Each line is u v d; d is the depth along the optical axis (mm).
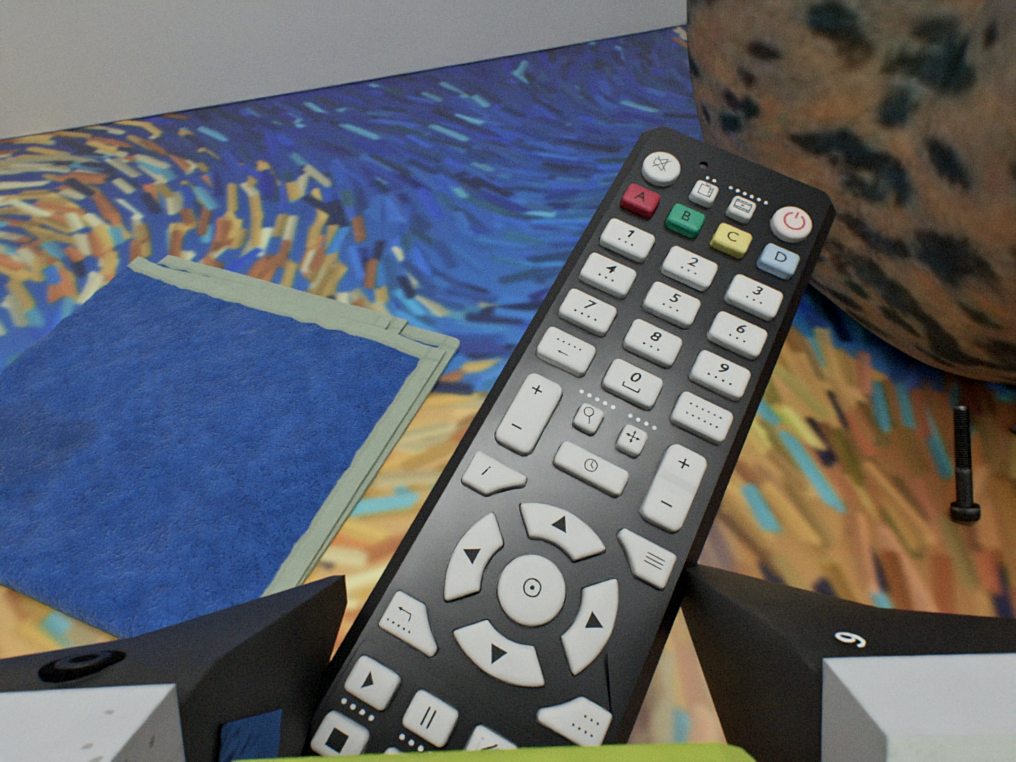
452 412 269
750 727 87
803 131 228
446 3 469
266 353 285
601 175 389
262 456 247
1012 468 243
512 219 361
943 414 261
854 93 210
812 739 68
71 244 356
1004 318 194
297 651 100
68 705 64
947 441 252
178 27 426
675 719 189
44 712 63
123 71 433
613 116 439
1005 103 166
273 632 91
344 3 447
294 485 240
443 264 336
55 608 210
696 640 113
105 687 66
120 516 231
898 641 72
